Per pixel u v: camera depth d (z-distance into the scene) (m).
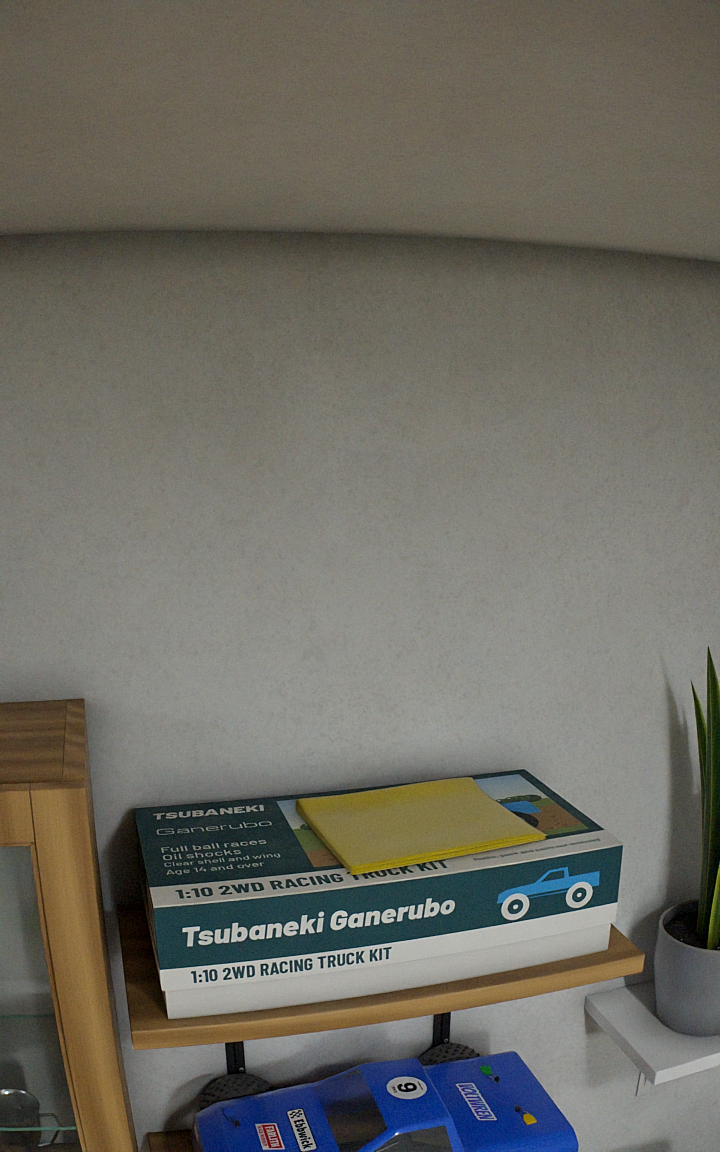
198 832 0.976
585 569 1.138
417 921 0.882
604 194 0.803
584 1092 1.264
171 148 0.659
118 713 1.035
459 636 1.113
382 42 0.460
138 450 1.002
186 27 0.430
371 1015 0.867
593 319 1.098
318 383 1.036
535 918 0.914
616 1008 1.192
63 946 0.789
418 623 1.099
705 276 1.125
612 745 1.181
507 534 1.109
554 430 1.105
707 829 1.111
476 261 1.057
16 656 1.001
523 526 1.112
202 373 1.006
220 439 1.020
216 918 0.832
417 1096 0.974
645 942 1.242
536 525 1.116
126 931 1.001
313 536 1.058
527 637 1.133
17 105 0.529
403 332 1.049
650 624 1.170
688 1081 1.313
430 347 1.058
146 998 0.872
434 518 1.086
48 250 0.951
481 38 0.450
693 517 1.164
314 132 0.632
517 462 1.100
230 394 1.016
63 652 1.012
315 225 0.974
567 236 1.016
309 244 1.012
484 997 0.892
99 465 0.995
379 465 1.064
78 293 0.965
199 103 0.557
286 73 0.508
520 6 0.404
